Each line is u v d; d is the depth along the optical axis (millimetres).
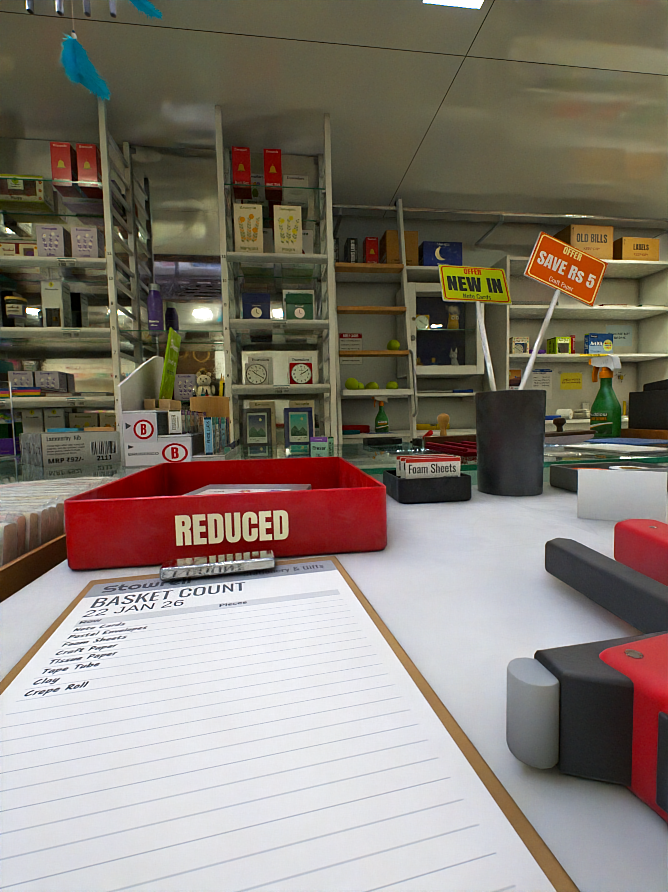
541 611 215
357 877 89
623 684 109
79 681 159
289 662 168
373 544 313
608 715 110
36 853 95
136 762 120
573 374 2957
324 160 1906
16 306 1789
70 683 157
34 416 1875
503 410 508
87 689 154
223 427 822
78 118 1772
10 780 115
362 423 2791
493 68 1562
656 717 102
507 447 510
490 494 529
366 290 2739
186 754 123
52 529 359
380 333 2769
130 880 89
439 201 2530
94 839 98
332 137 1929
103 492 346
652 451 700
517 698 115
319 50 1469
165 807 106
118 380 1729
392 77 1594
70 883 89
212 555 297
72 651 179
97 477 520
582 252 600
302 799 108
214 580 255
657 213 2747
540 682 113
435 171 2216
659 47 1488
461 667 169
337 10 1326
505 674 164
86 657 175
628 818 105
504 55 1507
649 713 104
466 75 1592
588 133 1940
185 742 127
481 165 2172
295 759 120
